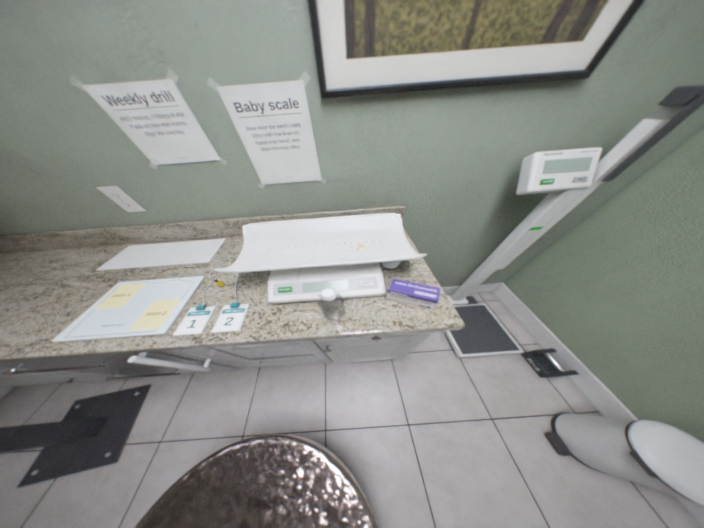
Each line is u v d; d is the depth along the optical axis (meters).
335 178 0.676
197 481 0.590
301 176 0.660
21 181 0.621
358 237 0.654
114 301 0.583
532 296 1.242
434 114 0.534
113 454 0.930
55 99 0.463
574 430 0.824
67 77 0.434
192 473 0.604
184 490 0.578
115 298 0.593
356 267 0.565
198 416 1.036
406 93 0.492
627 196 0.783
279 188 0.695
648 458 0.610
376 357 1.008
